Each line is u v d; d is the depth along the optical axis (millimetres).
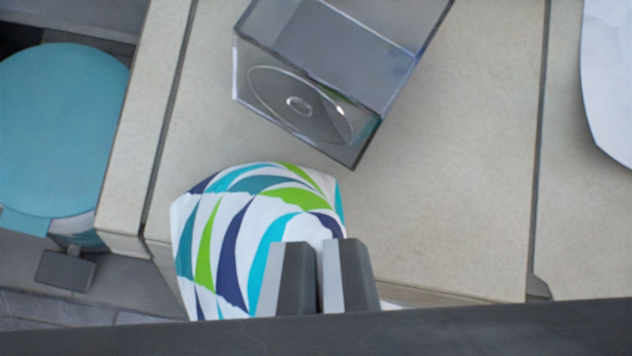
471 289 362
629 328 74
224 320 81
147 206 358
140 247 378
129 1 1076
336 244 140
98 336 79
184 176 363
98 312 1158
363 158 376
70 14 1148
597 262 373
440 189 376
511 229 374
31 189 813
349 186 371
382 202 370
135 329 80
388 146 379
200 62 381
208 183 327
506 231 373
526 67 402
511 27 408
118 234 360
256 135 373
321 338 76
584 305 79
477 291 362
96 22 1160
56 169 820
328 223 165
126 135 366
